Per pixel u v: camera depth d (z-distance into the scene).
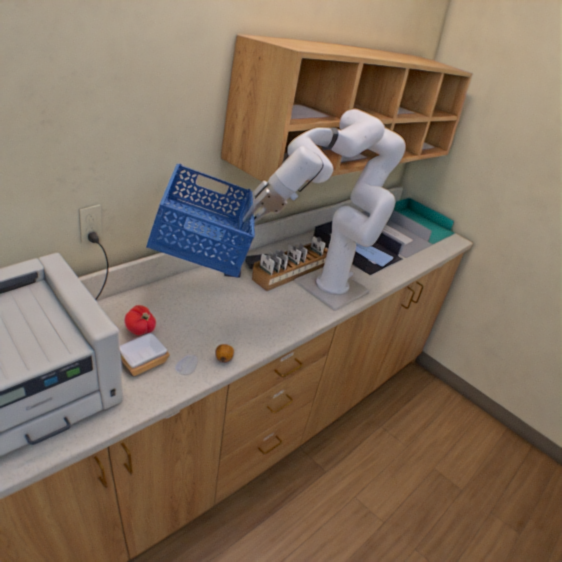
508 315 2.337
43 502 0.989
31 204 1.149
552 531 1.913
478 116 2.164
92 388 1.012
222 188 1.650
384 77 1.684
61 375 0.920
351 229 1.546
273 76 1.292
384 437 2.305
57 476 0.986
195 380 1.236
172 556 1.590
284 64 1.250
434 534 1.855
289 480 1.997
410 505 1.974
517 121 2.032
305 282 1.725
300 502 1.908
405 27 1.927
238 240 1.177
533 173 2.049
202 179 1.561
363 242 1.533
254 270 1.669
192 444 1.363
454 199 2.391
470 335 2.536
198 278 1.641
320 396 1.918
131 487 1.237
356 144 1.318
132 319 1.292
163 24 1.164
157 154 1.377
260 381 1.472
